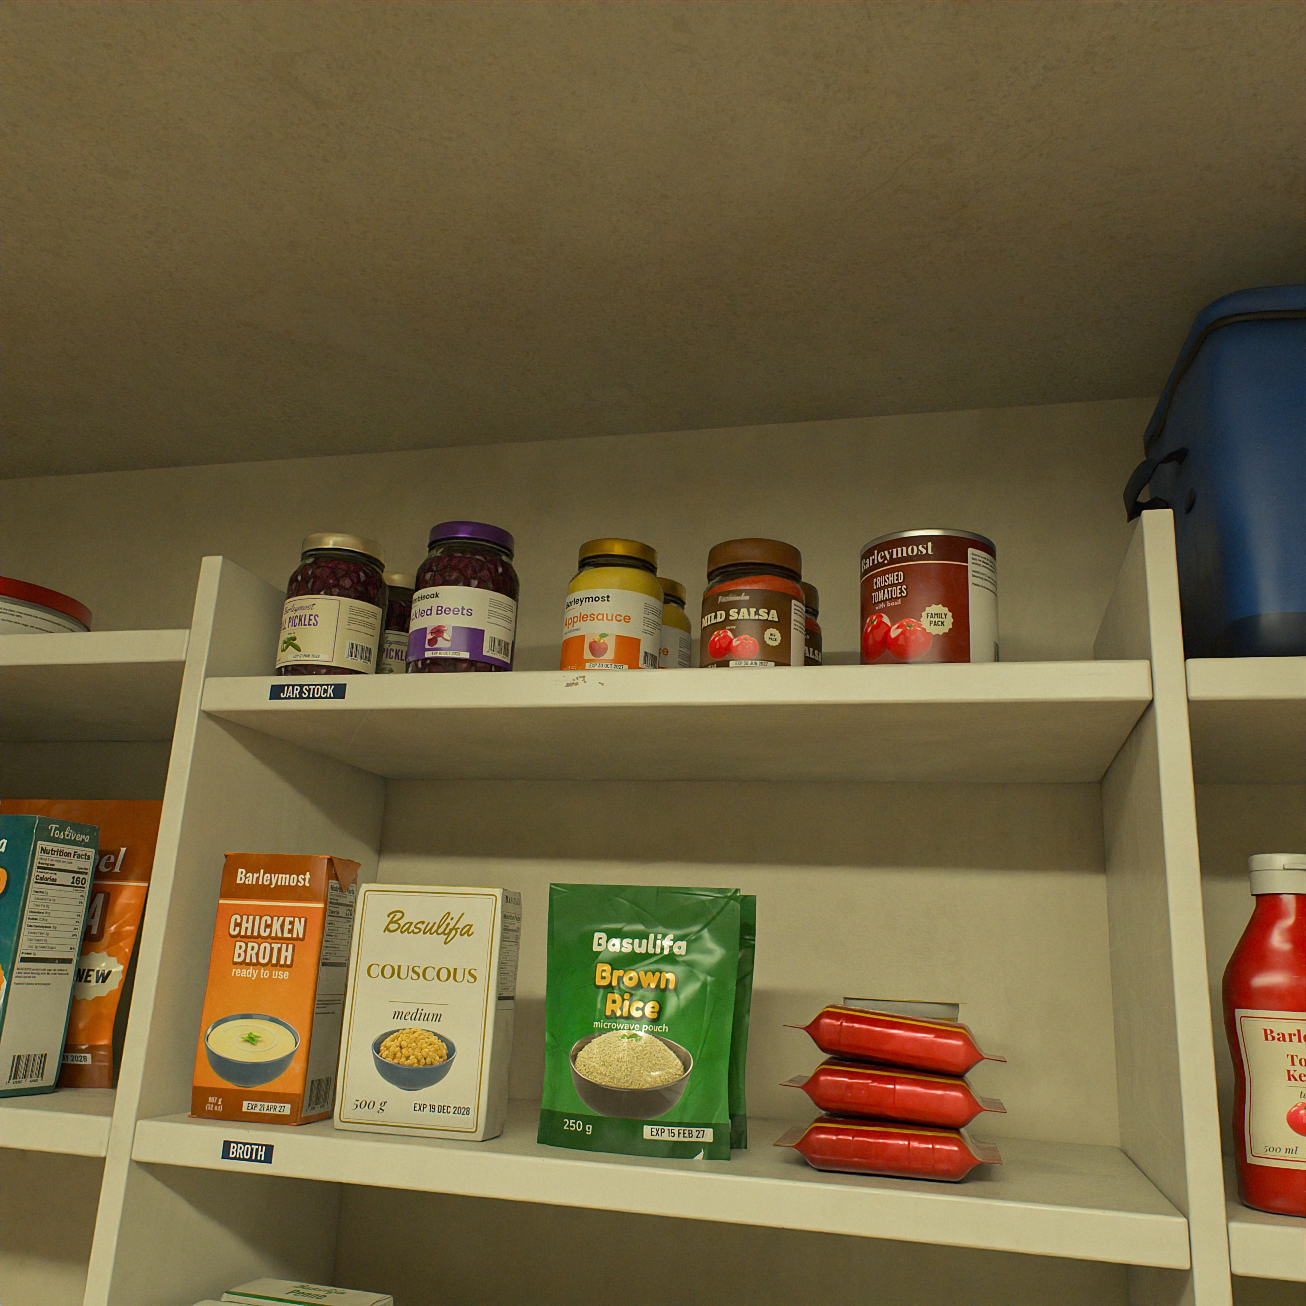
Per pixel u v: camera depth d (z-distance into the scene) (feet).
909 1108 2.358
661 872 3.569
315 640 3.051
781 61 2.350
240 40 2.365
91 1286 2.588
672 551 3.850
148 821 3.432
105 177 2.806
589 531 3.947
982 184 2.679
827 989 3.356
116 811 3.475
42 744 4.276
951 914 3.326
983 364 3.449
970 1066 2.364
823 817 3.491
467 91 2.472
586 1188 2.380
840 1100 2.393
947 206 2.760
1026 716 2.552
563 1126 2.575
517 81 2.437
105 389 3.873
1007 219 2.796
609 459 4.003
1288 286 2.614
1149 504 3.076
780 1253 3.200
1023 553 3.554
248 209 2.900
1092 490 3.553
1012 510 3.599
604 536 3.928
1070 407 3.641
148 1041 2.721
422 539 4.104
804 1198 2.272
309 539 3.180
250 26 2.328
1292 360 2.564
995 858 3.337
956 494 3.658
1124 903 2.872
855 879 3.419
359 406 3.904
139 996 2.751
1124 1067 2.939
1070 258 2.932
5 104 2.578
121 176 2.799
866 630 2.841
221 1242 2.969
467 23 2.294
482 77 2.431
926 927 3.333
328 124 2.590
